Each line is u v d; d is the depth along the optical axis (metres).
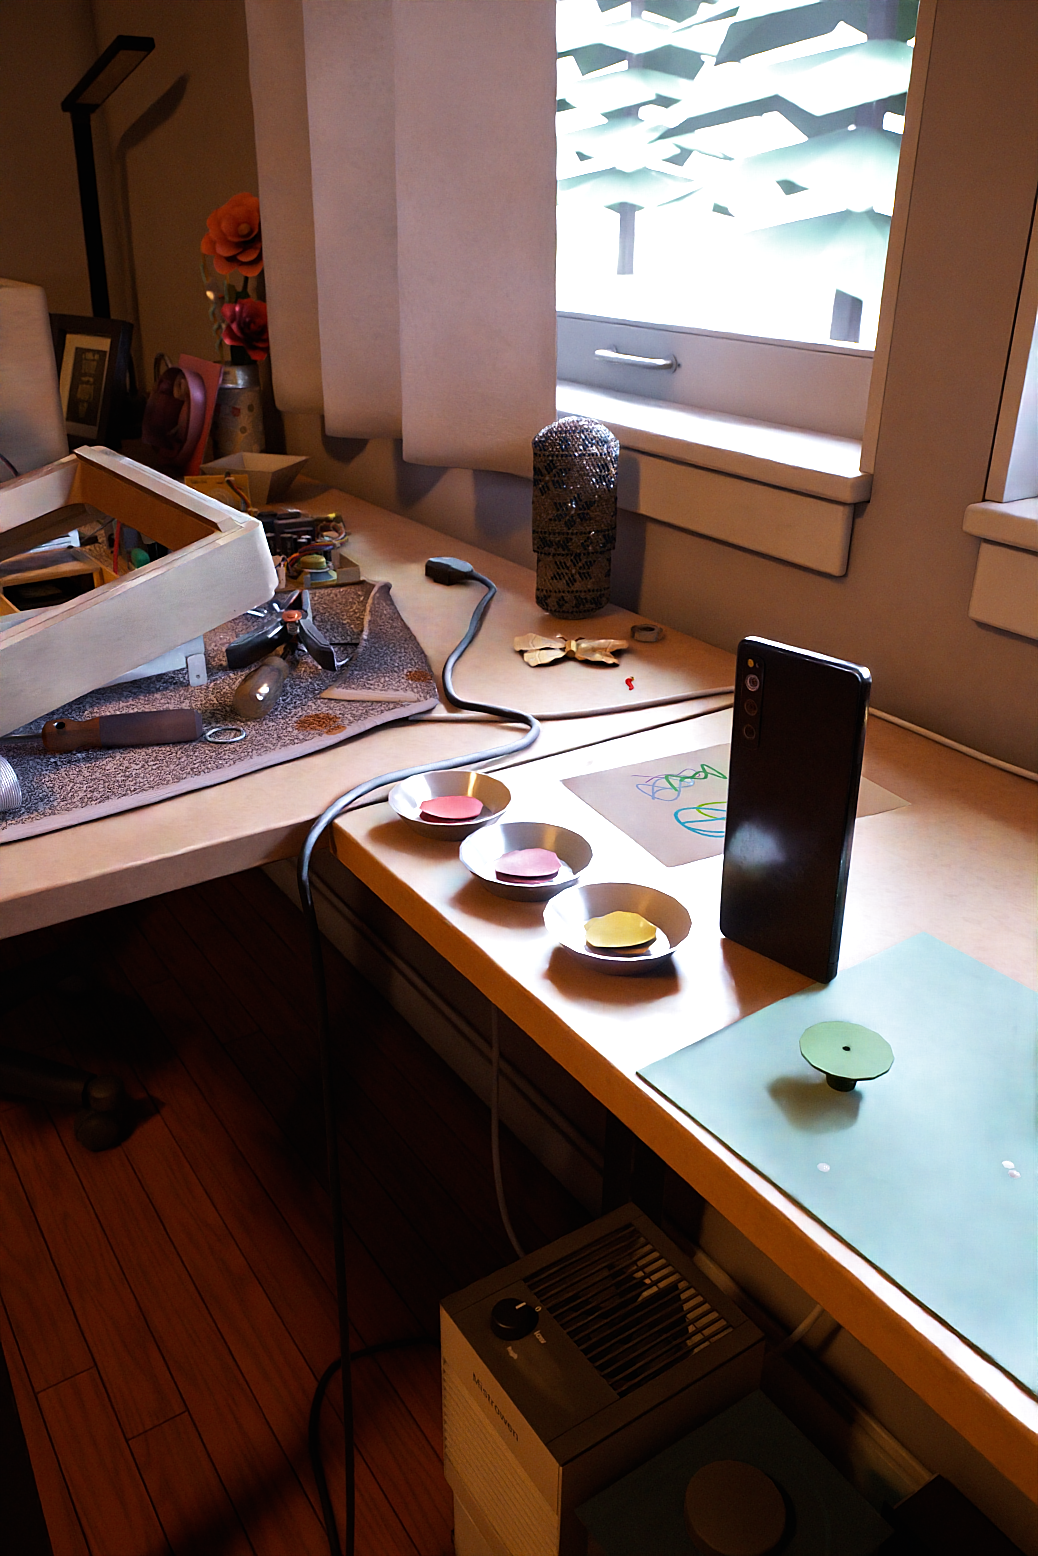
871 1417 1.096
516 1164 1.504
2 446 1.308
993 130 0.720
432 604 1.104
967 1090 0.504
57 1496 1.116
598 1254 1.037
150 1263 1.360
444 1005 1.652
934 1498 1.002
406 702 0.870
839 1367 1.124
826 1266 0.428
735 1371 0.912
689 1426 0.903
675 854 0.686
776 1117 0.488
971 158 0.735
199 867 0.696
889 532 0.852
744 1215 0.462
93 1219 1.417
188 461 1.582
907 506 0.834
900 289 0.798
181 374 1.570
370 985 1.842
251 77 1.282
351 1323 1.293
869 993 0.566
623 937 0.593
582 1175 1.424
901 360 0.810
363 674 0.914
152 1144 1.530
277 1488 1.125
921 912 0.633
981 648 0.811
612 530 1.039
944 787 0.769
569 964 0.587
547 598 1.055
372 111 1.141
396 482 1.434
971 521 0.771
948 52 0.732
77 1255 1.369
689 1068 0.515
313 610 1.068
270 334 1.404
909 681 0.868
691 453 0.972
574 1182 1.445
